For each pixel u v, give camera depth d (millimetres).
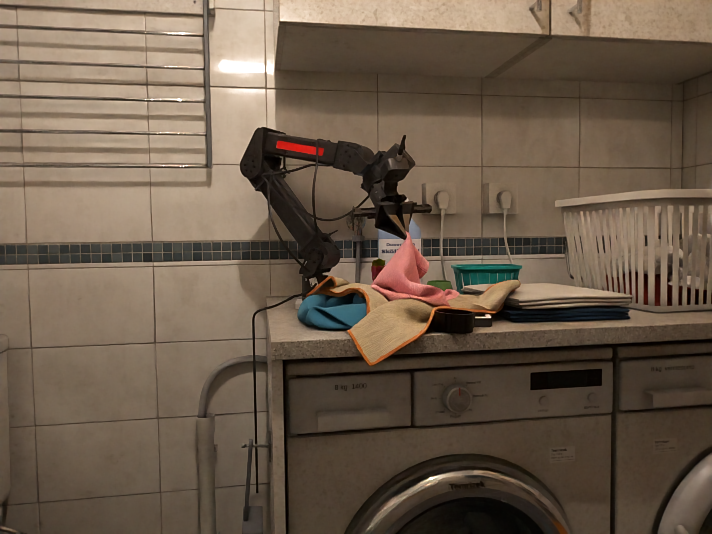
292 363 925
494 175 1580
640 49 1338
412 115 1532
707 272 1148
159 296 1446
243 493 1509
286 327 983
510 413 989
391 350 863
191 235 1452
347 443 946
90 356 1426
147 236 1434
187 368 1467
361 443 950
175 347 1459
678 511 1025
